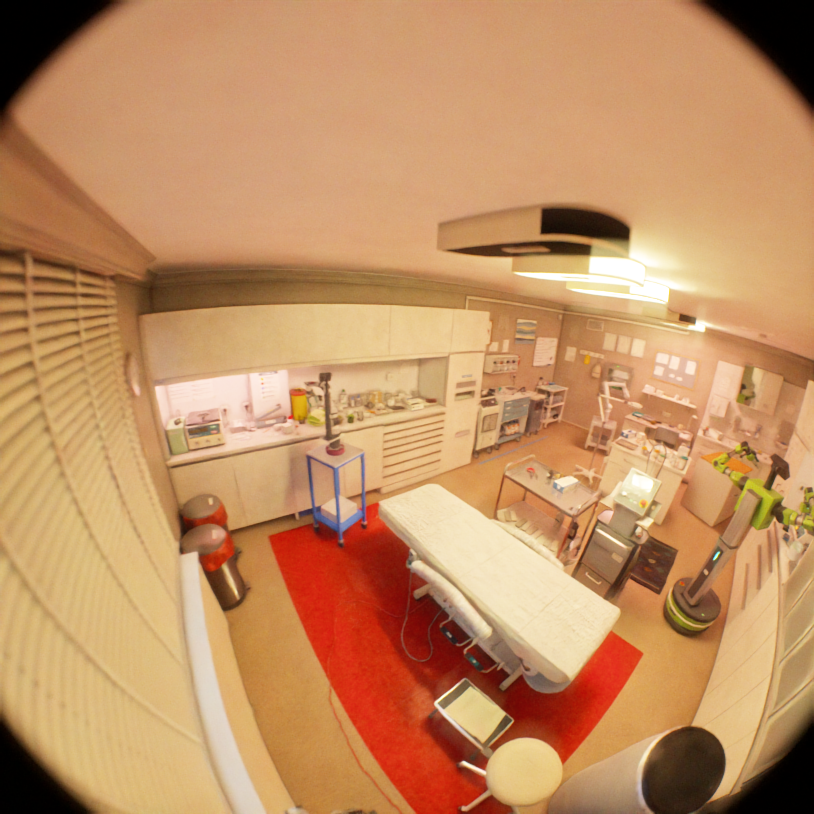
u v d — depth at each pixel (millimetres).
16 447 327
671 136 257
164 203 635
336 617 2038
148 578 932
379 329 2903
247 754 714
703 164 282
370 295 3362
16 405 337
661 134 265
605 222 666
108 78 119
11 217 178
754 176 222
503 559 1821
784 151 117
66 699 191
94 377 815
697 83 125
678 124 222
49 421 473
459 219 990
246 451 2556
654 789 325
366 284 3288
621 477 3362
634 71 164
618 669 1508
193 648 998
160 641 787
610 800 416
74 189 329
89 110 155
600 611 1378
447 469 4202
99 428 815
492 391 4866
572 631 1285
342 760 1064
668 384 4318
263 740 1089
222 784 481
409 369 3993
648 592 2126
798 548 967
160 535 1306
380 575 2477
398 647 1839
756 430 3071
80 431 665
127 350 1440
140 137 291
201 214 812
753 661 728
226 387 2756
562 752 1042
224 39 150
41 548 341
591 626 1295
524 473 2821
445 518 2219
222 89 248
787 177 159
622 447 3302
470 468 4337
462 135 431
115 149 290
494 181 628
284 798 685
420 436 3682
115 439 976
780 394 2666
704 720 755
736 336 3139
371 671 1649
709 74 98
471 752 1132
